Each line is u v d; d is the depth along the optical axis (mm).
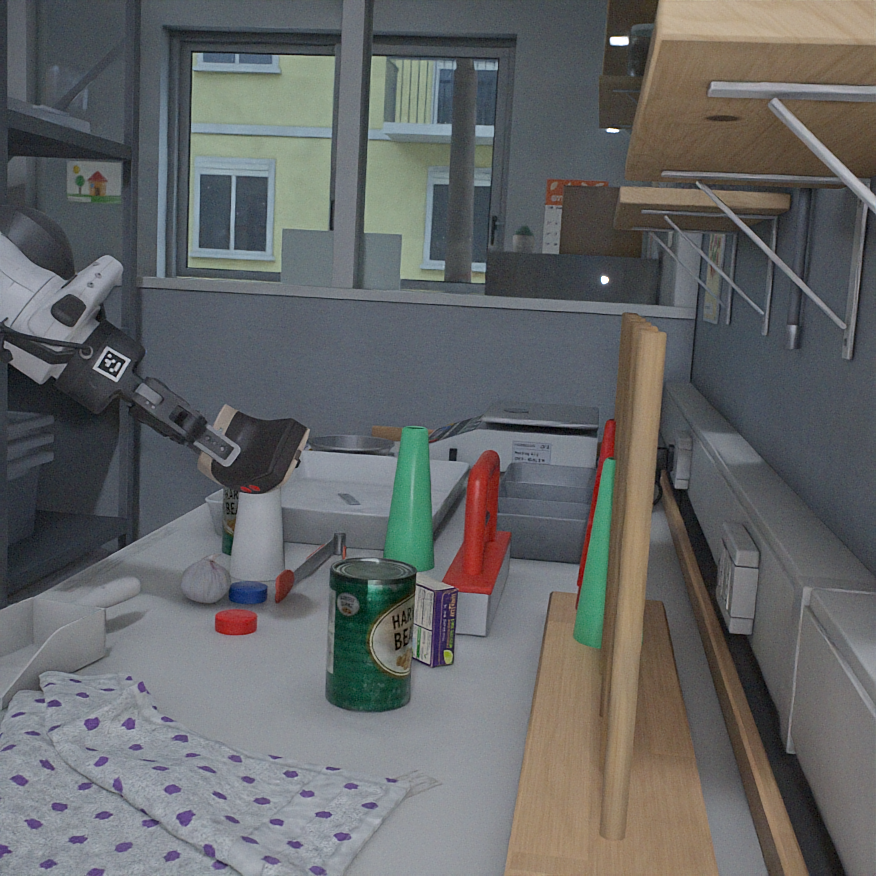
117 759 746
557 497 1683
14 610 987
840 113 615
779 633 867
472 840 709
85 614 995
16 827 673
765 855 698
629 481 639
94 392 990
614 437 1099
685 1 452
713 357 2070
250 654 1028
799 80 528
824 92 533
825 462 1032
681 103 610
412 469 1340
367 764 811
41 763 747
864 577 821
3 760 735
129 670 972
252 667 995
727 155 829
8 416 2416
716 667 1001
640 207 1404
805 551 895
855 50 458
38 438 2320
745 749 806
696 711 948
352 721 887
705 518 1448
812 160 831
